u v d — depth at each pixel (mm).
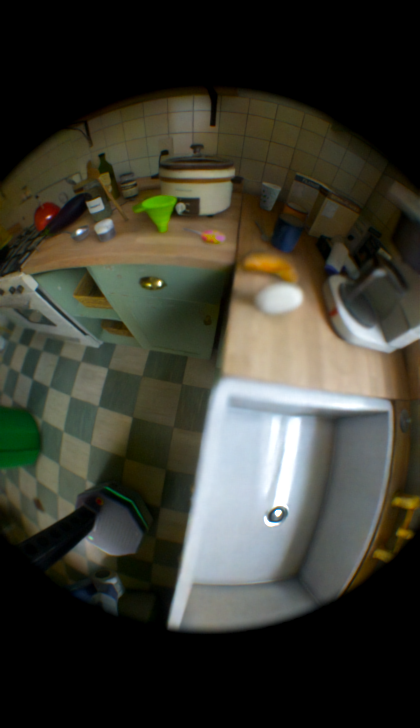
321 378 290
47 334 1052
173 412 1121
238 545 339
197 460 1019
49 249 426
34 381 1110
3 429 580
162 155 403
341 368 300
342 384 288
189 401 1152
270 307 297
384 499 193
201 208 412
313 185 363
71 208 407
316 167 352
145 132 294
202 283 492
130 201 536
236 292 347
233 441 464
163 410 1122
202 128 294
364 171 247
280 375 290
